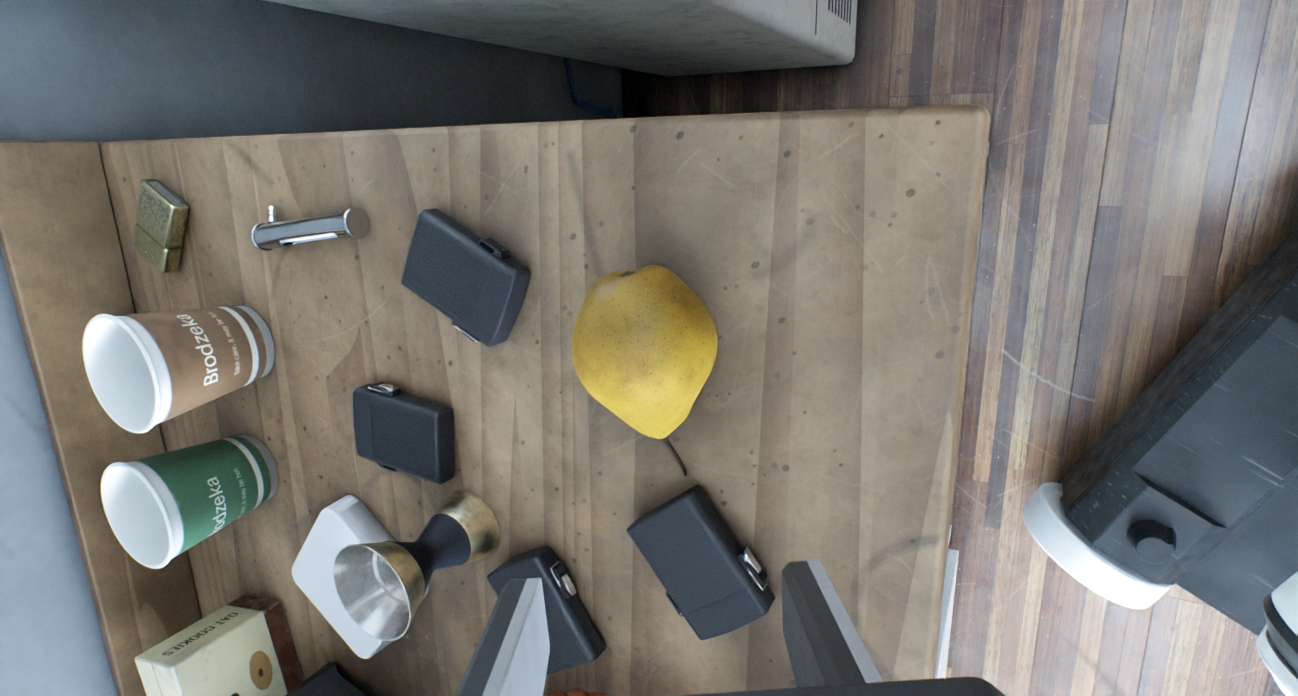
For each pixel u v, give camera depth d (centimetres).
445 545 41.4
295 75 67.4
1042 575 118.0
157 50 56.6
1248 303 86.2
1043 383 110.8
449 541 41.5
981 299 111.8
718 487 36.0
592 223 35.5
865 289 30.3
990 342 112.8
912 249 29.1
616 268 35.5
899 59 108.7
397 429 43.3
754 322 32.9
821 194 30.2
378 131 40.5
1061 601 117.6
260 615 55.4
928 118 27.6
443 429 42.4
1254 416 84.0
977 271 111.1
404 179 40.3
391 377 44.8
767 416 33.8
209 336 45.1
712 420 35.2
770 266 32.0
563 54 92.8
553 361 38.7
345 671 55.3
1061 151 102.3
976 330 113.3
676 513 35.6
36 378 51.3
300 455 51.1
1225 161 94.4
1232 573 90.9
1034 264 107.3
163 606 60.3
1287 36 88.9
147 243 50.9
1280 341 81.2
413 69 80.3
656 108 128.1
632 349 29.3
